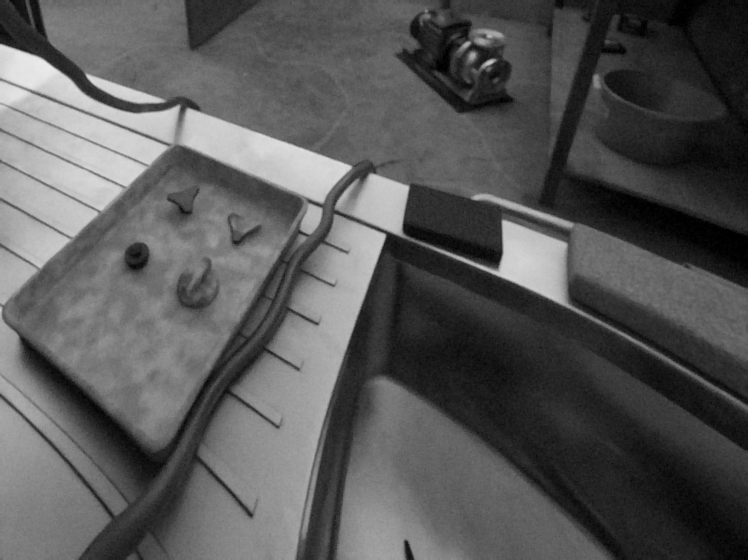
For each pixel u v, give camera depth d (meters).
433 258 0.540
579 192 1.703
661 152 1.556
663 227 1.597
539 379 0.546
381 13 2.949
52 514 0.382
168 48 2.654
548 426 0.564
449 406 0.633
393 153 1.891
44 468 0.399
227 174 0.617
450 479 0.597
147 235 0.563
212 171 0.630
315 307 0.487
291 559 0.360
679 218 1.630
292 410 0.414
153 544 0.365
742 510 0.496
